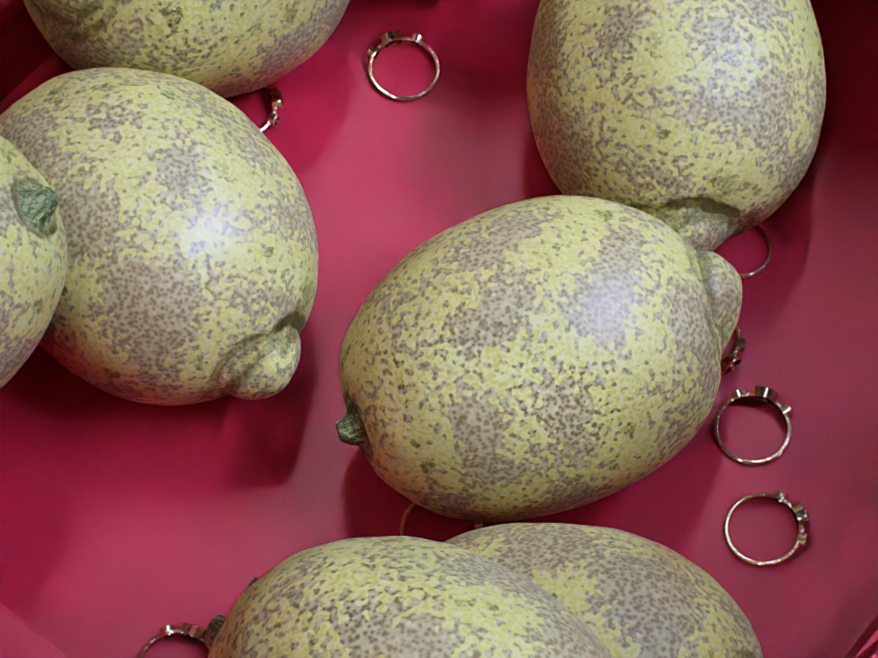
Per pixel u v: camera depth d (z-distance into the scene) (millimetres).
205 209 591
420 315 579
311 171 673
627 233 587
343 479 631
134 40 621
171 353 594
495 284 576
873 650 560
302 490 629
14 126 607
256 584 502
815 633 612
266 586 496
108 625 612
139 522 625
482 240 585
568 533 552
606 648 528
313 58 691
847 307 655
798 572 620
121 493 628
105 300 589
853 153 677
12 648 367
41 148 598
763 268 658
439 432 577
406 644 471
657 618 533
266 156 611
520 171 674
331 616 479
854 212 669
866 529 625
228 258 591
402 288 586
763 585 618
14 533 623
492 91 686
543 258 578
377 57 691
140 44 622
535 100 639
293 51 647
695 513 627
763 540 624
